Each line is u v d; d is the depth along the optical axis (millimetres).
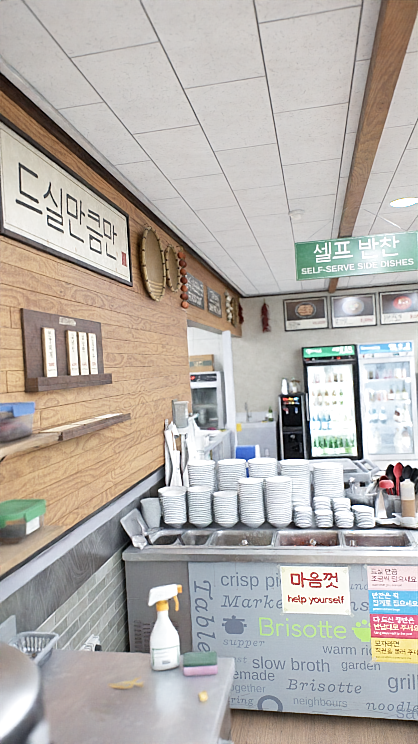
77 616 2250
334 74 1934
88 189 2496
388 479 2924
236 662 2617
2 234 1772
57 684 1490
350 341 7640
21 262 1900
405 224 4205
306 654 2551
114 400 2700
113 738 1257
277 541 2712
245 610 2603
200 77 1901
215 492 3211
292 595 2557
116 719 1325
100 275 2609
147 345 3287
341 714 2526
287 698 2573
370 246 3339
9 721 791
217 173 2857
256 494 2943
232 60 1807
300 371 7783
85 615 2323
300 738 2455
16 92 1887
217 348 8365
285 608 2564
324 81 1978
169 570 2672
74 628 2219
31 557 1858
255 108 2155
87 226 2461
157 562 2683
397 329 7515
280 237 4400
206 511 3001
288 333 7804
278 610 2572
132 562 2708
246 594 2600
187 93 2007
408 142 2593
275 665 2581
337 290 7642
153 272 3477
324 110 2209
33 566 1932
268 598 2580
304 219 3883
